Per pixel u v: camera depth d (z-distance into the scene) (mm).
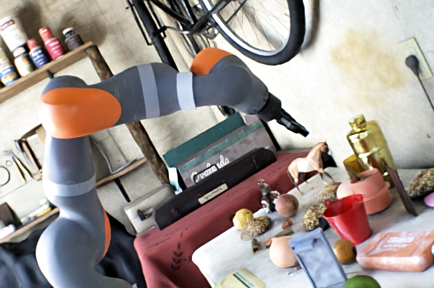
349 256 944
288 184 1958
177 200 2190
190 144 2673
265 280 1124
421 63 1203
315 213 1286
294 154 2180
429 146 1367
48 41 2903
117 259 2377
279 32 1875
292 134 2321
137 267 2386
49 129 1032
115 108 1058
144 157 3032
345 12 1406
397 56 1292
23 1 3104
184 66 3345
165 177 3057
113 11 3245
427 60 1186
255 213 1749
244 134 2508
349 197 1094
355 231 1021
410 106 1356
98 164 3168
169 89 1095
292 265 1106
